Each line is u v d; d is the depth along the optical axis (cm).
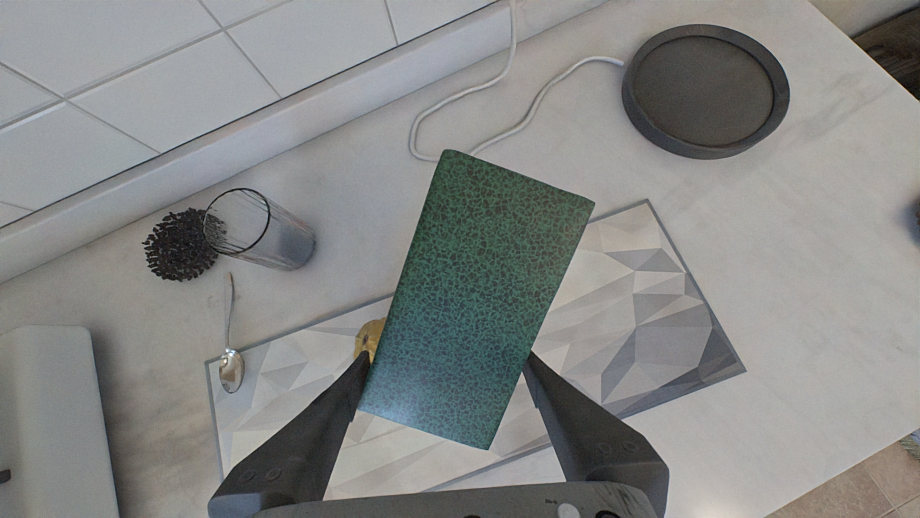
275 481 10.4
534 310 16.3
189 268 38.1
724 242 35.6
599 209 37.6
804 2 42.8
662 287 34.6
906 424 30.2
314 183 41.2
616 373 32.8
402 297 16.3
